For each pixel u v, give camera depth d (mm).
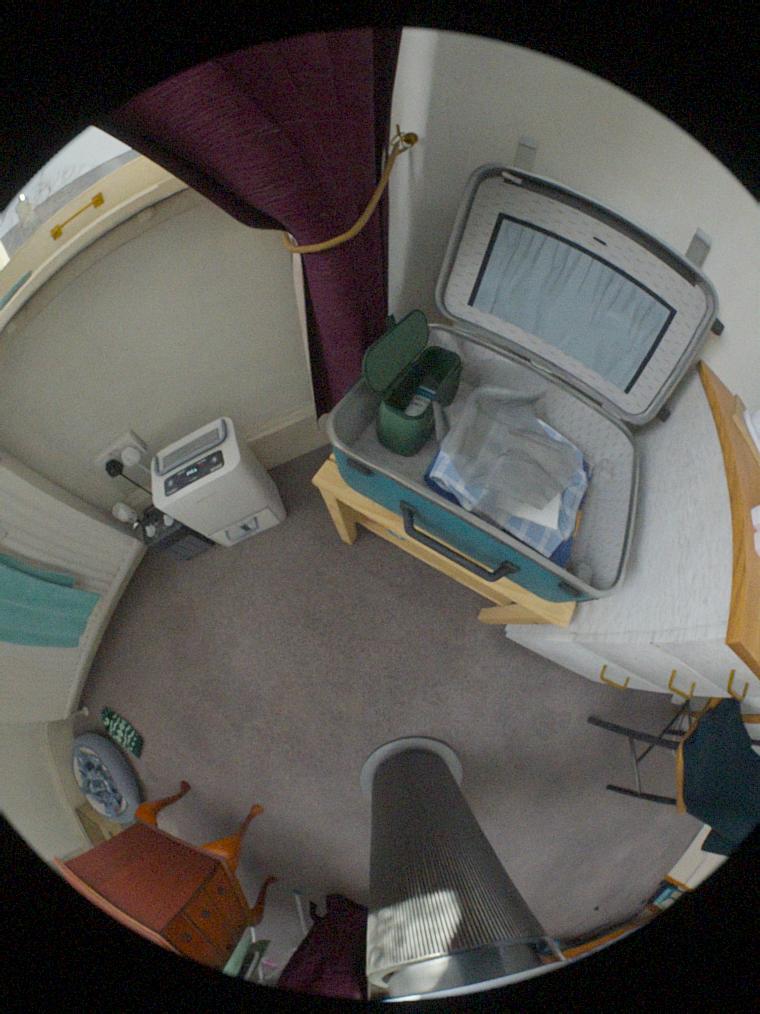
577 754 640
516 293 384
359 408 446
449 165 262
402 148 241
